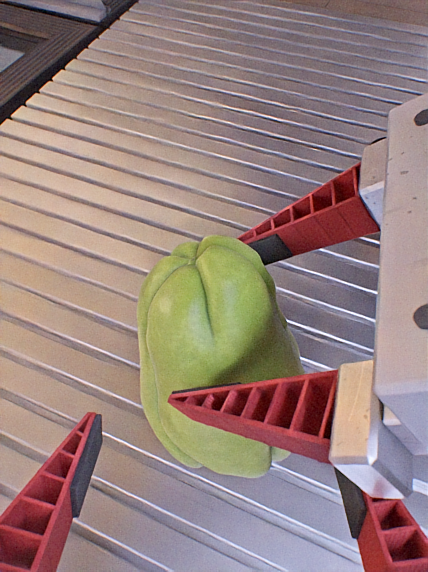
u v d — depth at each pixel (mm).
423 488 434
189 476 444
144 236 601
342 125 722
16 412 471
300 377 137
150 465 450
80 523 413
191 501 420
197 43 868
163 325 174
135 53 853
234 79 800
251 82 793
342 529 405
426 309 100
